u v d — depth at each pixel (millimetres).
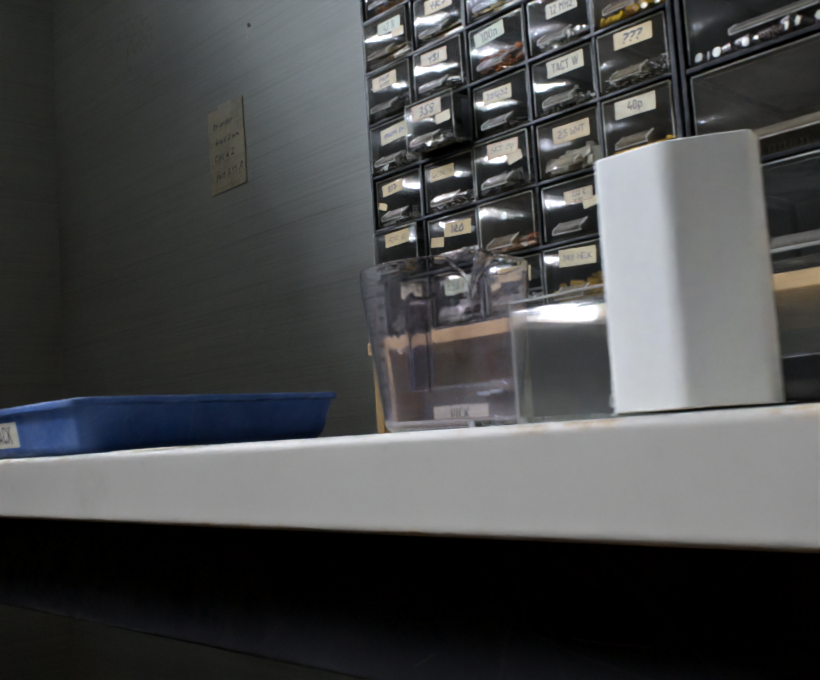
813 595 206
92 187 2111
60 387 2190
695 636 225
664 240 246
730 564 219
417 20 942
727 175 242
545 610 257
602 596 244
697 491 184
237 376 1689
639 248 252
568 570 252
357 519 256
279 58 1620
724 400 238
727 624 220
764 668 213
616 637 241
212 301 1752
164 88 1895
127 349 1980
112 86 2054
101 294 2069
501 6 864
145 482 337
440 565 285
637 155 253
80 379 2132
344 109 1494
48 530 482
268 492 285
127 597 422
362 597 310
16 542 510
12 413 579
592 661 246
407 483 242
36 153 2217
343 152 1493
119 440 540
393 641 299
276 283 1612
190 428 569
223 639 367
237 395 586
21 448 587
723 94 752
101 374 2060
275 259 1615
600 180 261
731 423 180
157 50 1918
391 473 246
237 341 1691
